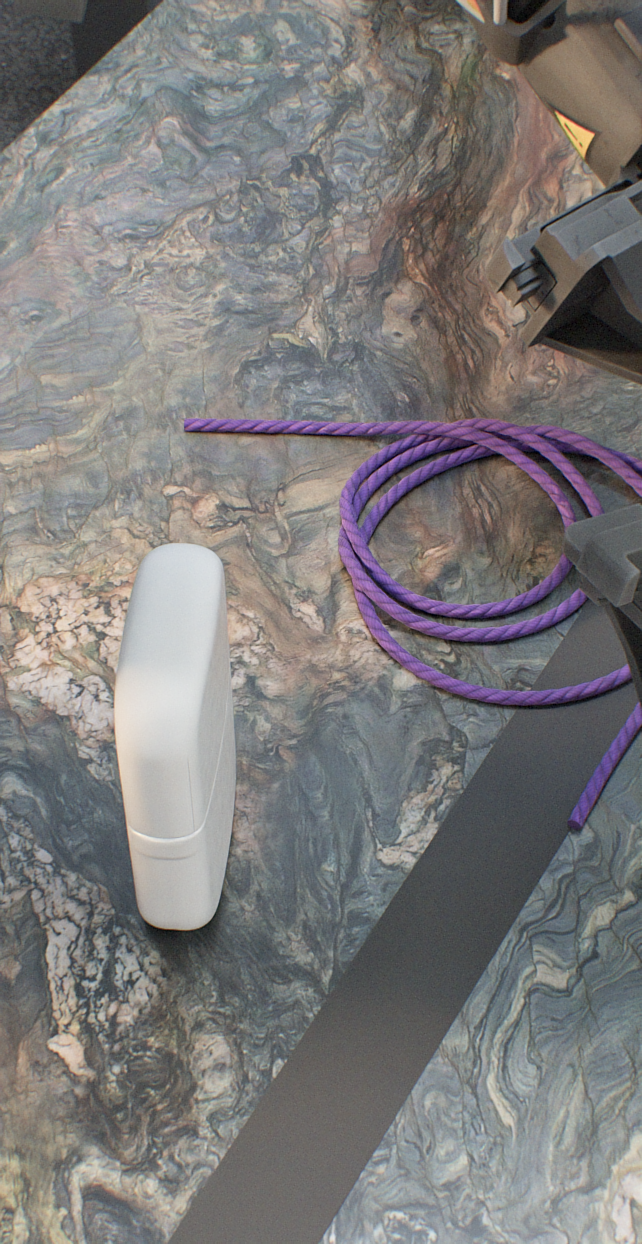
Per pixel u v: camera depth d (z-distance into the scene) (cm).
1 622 75.0
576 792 70.2
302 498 78.6
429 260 86.9
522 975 65.9
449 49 96.0
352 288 85.9
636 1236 60.6
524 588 75.8
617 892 67.8
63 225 88.5
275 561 76.7
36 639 74.5
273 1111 63.1
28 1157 62.2
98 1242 60.6
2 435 80.8
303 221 88.5
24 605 75.5
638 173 71.0
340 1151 62.3
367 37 96.6
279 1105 63.2
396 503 78.5
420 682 73.2
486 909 67.4
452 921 67.2
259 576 76.3
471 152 91.3
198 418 80.7
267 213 88.9
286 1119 62.9
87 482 79.2
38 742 71.7
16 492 78.9
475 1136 62.6
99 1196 61.5
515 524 77.8
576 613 75.1
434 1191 61.5
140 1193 61.5
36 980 65.9
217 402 81.8
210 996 65.6
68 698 72.9
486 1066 64.0
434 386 82.3
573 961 66.2
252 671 73.5
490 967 66.1
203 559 62.1
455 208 89.0
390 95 93.9
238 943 66.7
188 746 59.4
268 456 80.0
